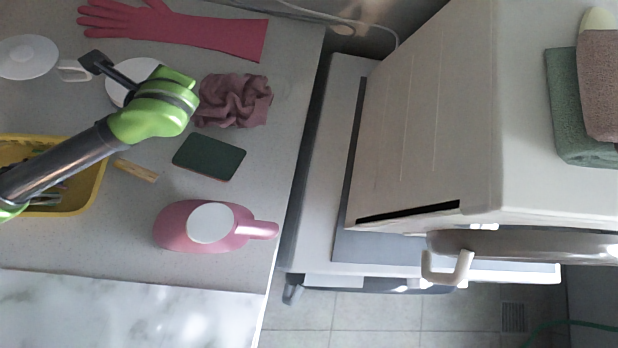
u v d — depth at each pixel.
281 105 1.103
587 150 0.604
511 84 0.659
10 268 0.809
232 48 1.112
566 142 0.613
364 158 1.068
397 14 1.185
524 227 1.021
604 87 0.602
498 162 0.600
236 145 1.028
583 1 0.791
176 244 0.749
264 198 1.000
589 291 1.859
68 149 0.544
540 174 0.610
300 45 1.190
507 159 0.603
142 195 0.925
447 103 0.775
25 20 0.992
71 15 1.029
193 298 0.870
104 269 0.853
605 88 0.601
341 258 1.040
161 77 0.656
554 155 0.631
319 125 1.164
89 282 0.828
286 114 1.098
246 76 1.084
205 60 1.088
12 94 0.924
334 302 1.723
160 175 0.951
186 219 0.742
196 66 1.075
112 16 1.047
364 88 1.246
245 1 1.159
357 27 1.259
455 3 0.869
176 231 0.741
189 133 1.006
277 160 1.045
